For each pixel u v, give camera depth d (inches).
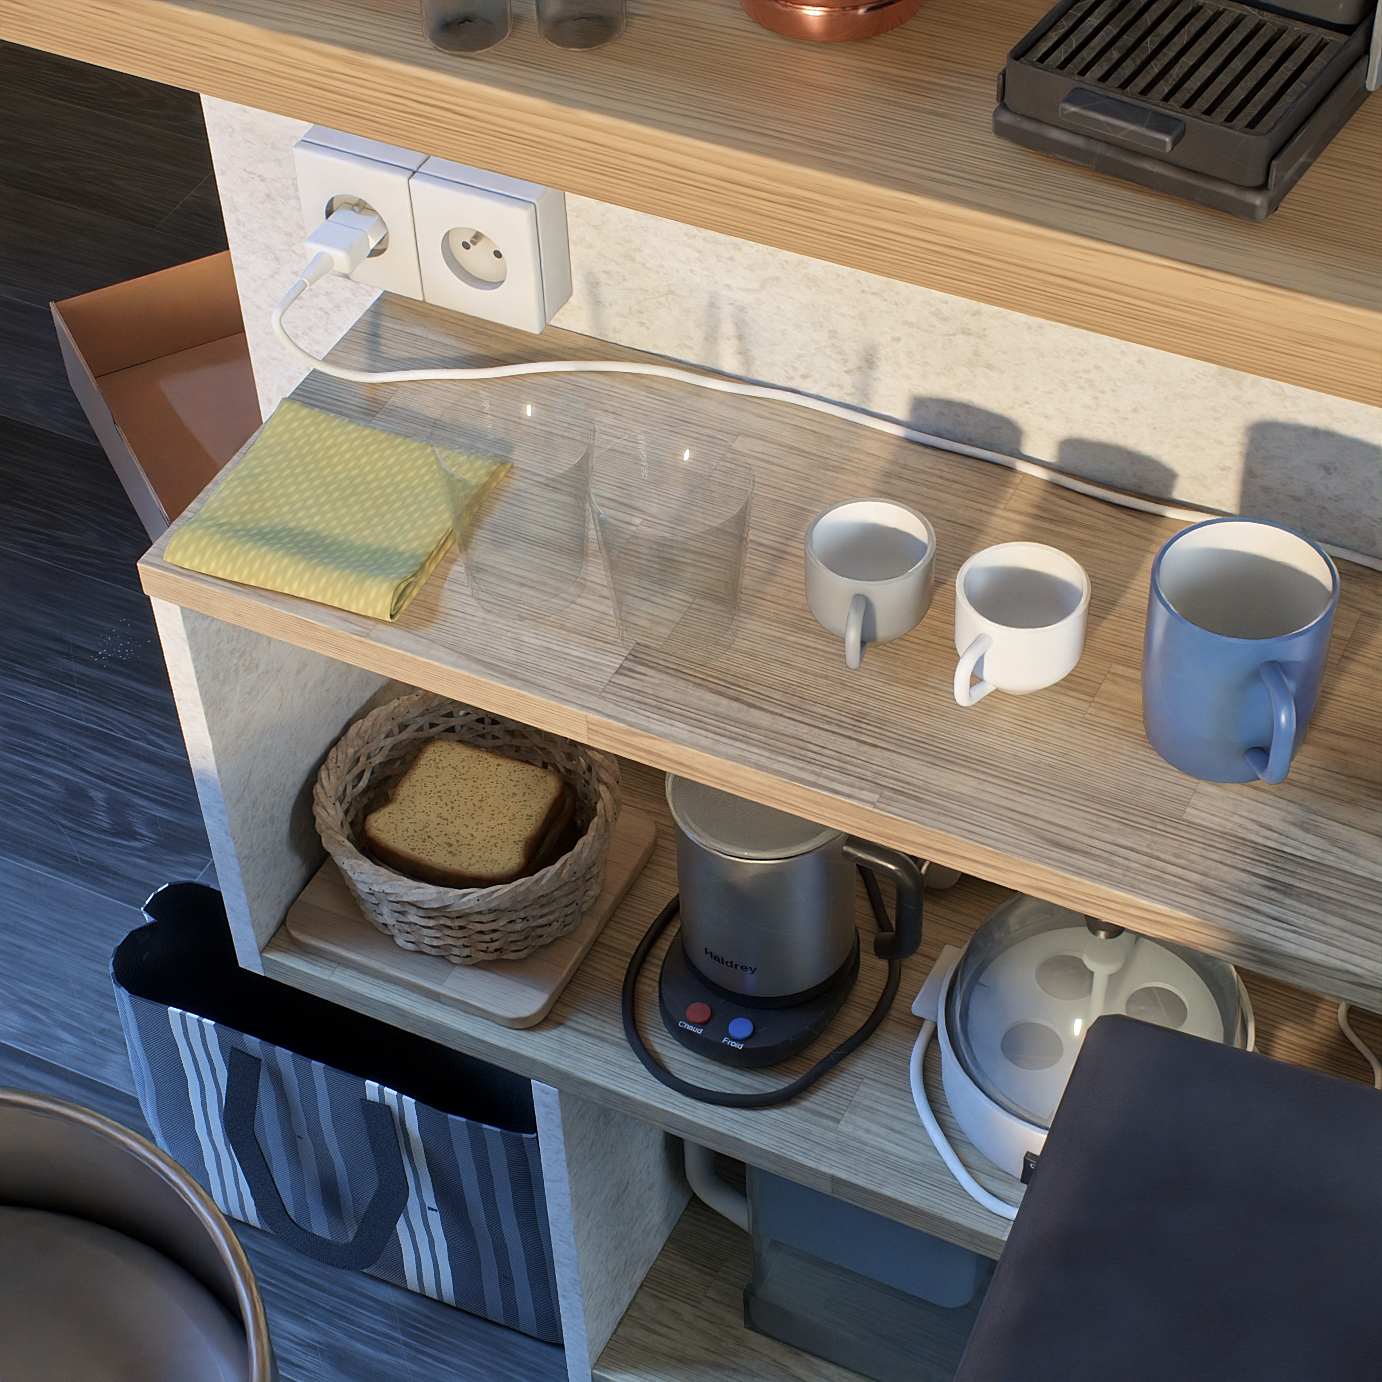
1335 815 49.26
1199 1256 42.96
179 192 113.30
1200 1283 42.62
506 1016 61.38
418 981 62.11
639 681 52.18
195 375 104.94
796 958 59.60
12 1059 82.78
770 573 54.12
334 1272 77.23
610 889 63.77
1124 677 51.81
